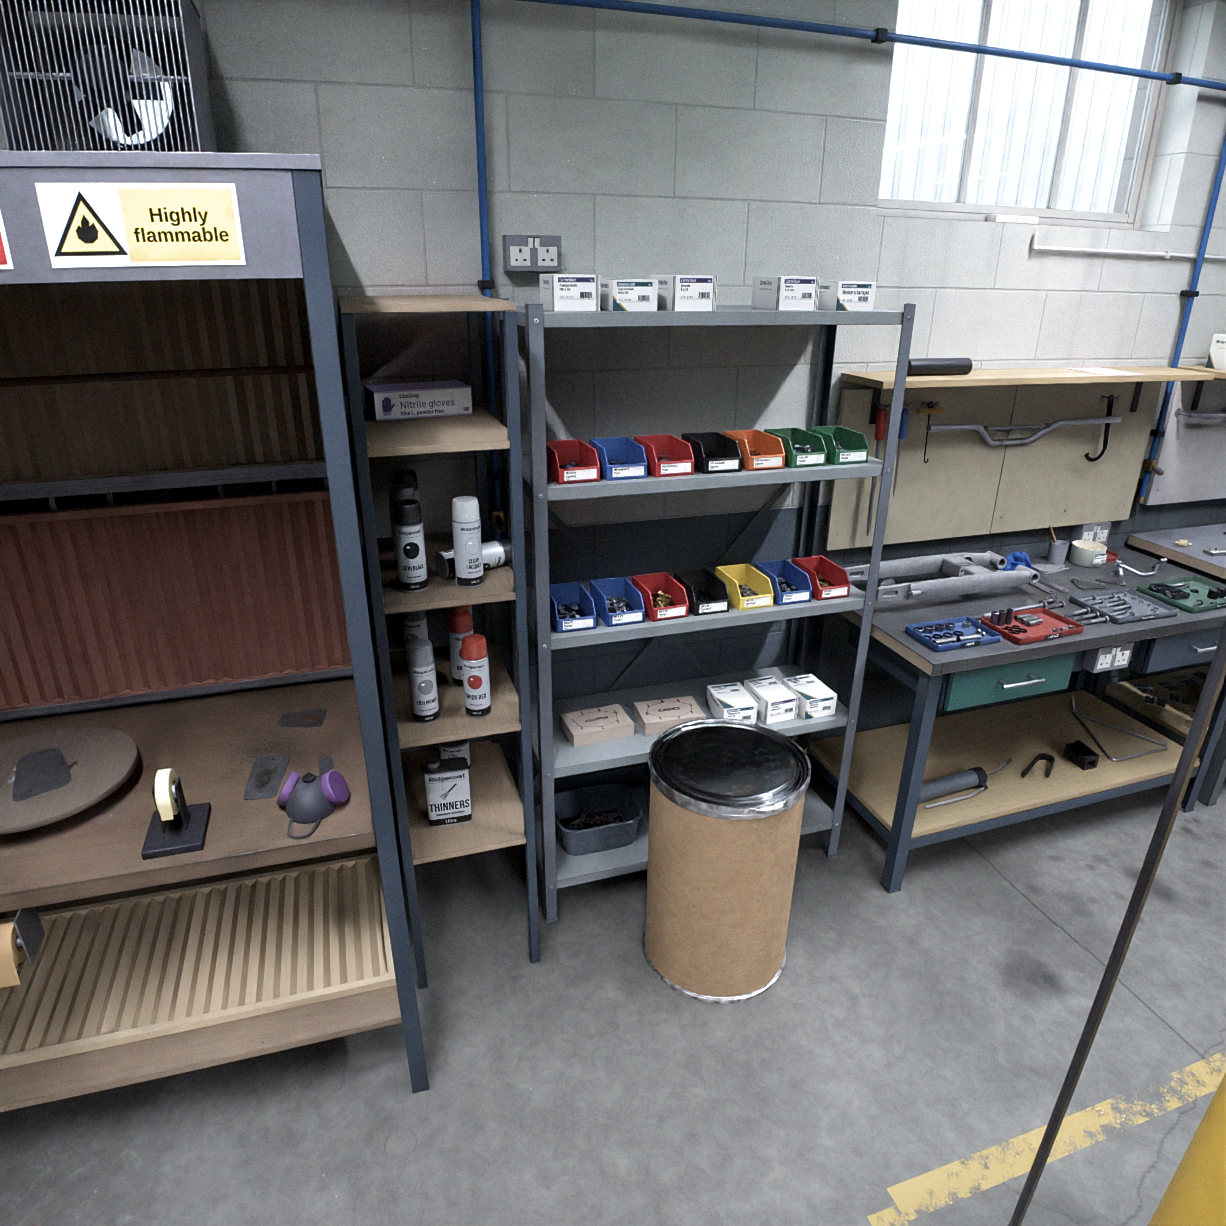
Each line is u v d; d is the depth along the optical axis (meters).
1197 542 3.065
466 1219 1.663
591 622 2.149
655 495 2.478
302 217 1.180
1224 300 2.882
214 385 1.828
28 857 1.518
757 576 2.370
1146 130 2.659
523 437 2.285
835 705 2.528
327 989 1.945
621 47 1.983
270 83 1.793
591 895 2.566
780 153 2.202
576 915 2.485
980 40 2.381
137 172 1.097
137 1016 1.867
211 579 1.991
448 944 2.372
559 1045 2.060
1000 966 2.295
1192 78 2.451
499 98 1.946
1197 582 2.791
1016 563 2.834
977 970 2.283
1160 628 2.447
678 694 2.655
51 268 1.107
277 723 1.989
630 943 2.382
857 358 2.512
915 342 2.553
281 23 1.756
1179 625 2.471
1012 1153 1.788
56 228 1.090
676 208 2.174
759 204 2.238
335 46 1.803
